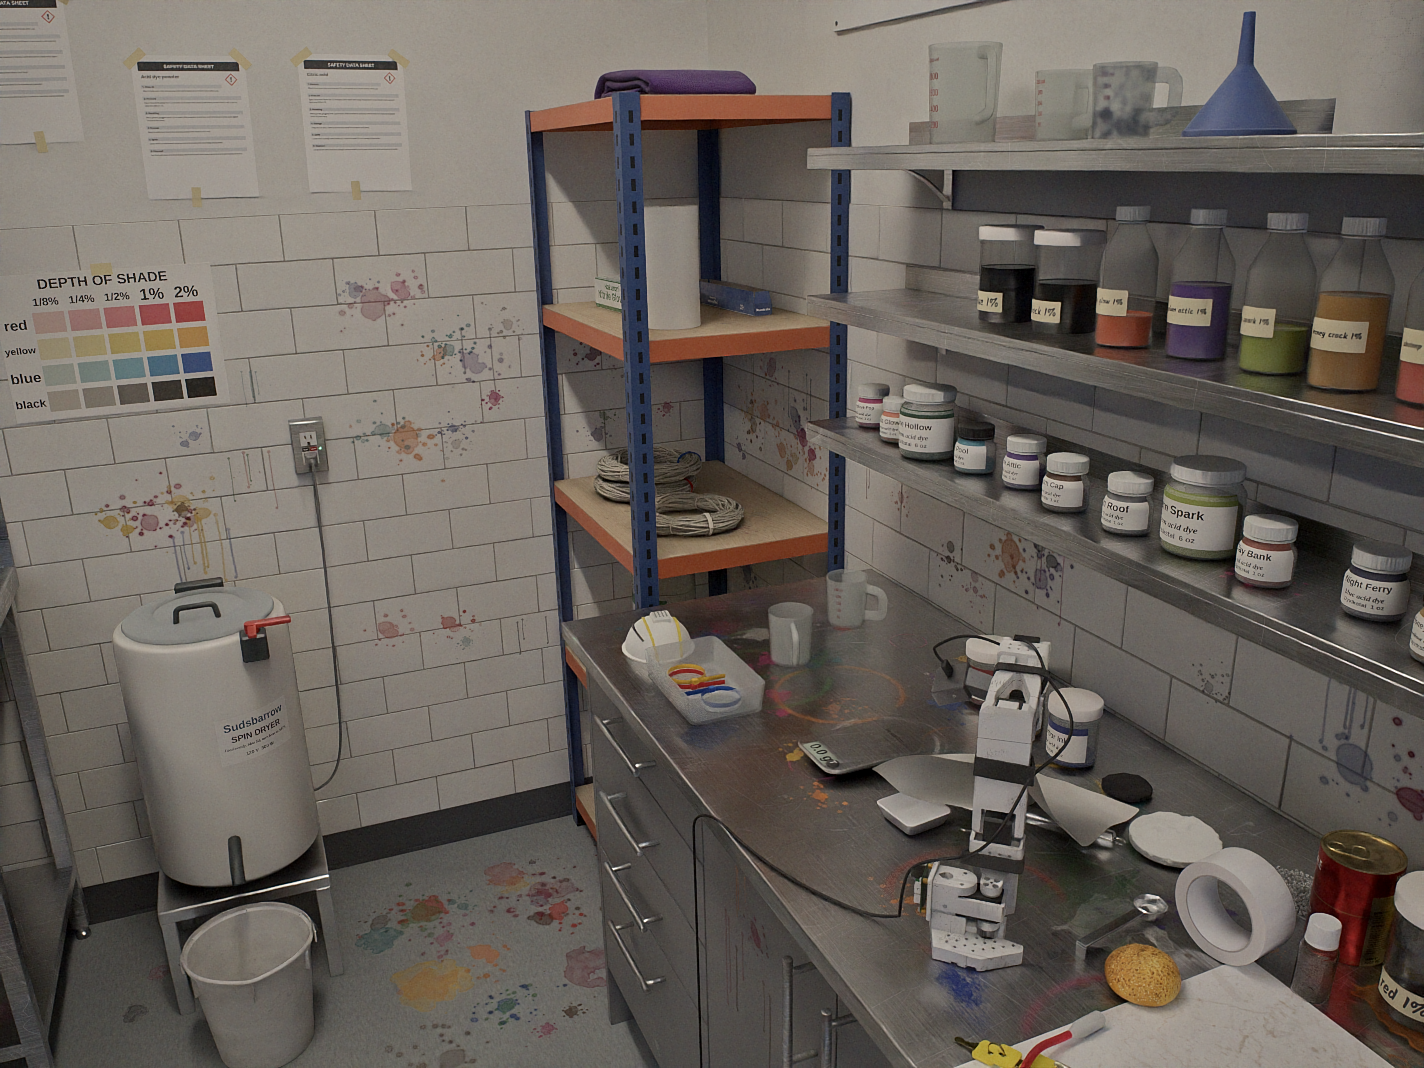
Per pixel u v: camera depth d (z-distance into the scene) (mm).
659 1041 1996
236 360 2453
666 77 2144
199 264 2369
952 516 1993
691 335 2132
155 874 2699
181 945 2343
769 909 1414
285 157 2383
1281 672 1375
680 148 2708
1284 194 1280
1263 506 1361
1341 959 1136
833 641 1944
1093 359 1318
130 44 2215
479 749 2940
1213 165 1116
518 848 2953
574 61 2557
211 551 2544
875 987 1129
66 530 2413
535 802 3050
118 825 2631
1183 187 1416
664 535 2359
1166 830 1350
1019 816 1152
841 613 2062
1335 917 1131
